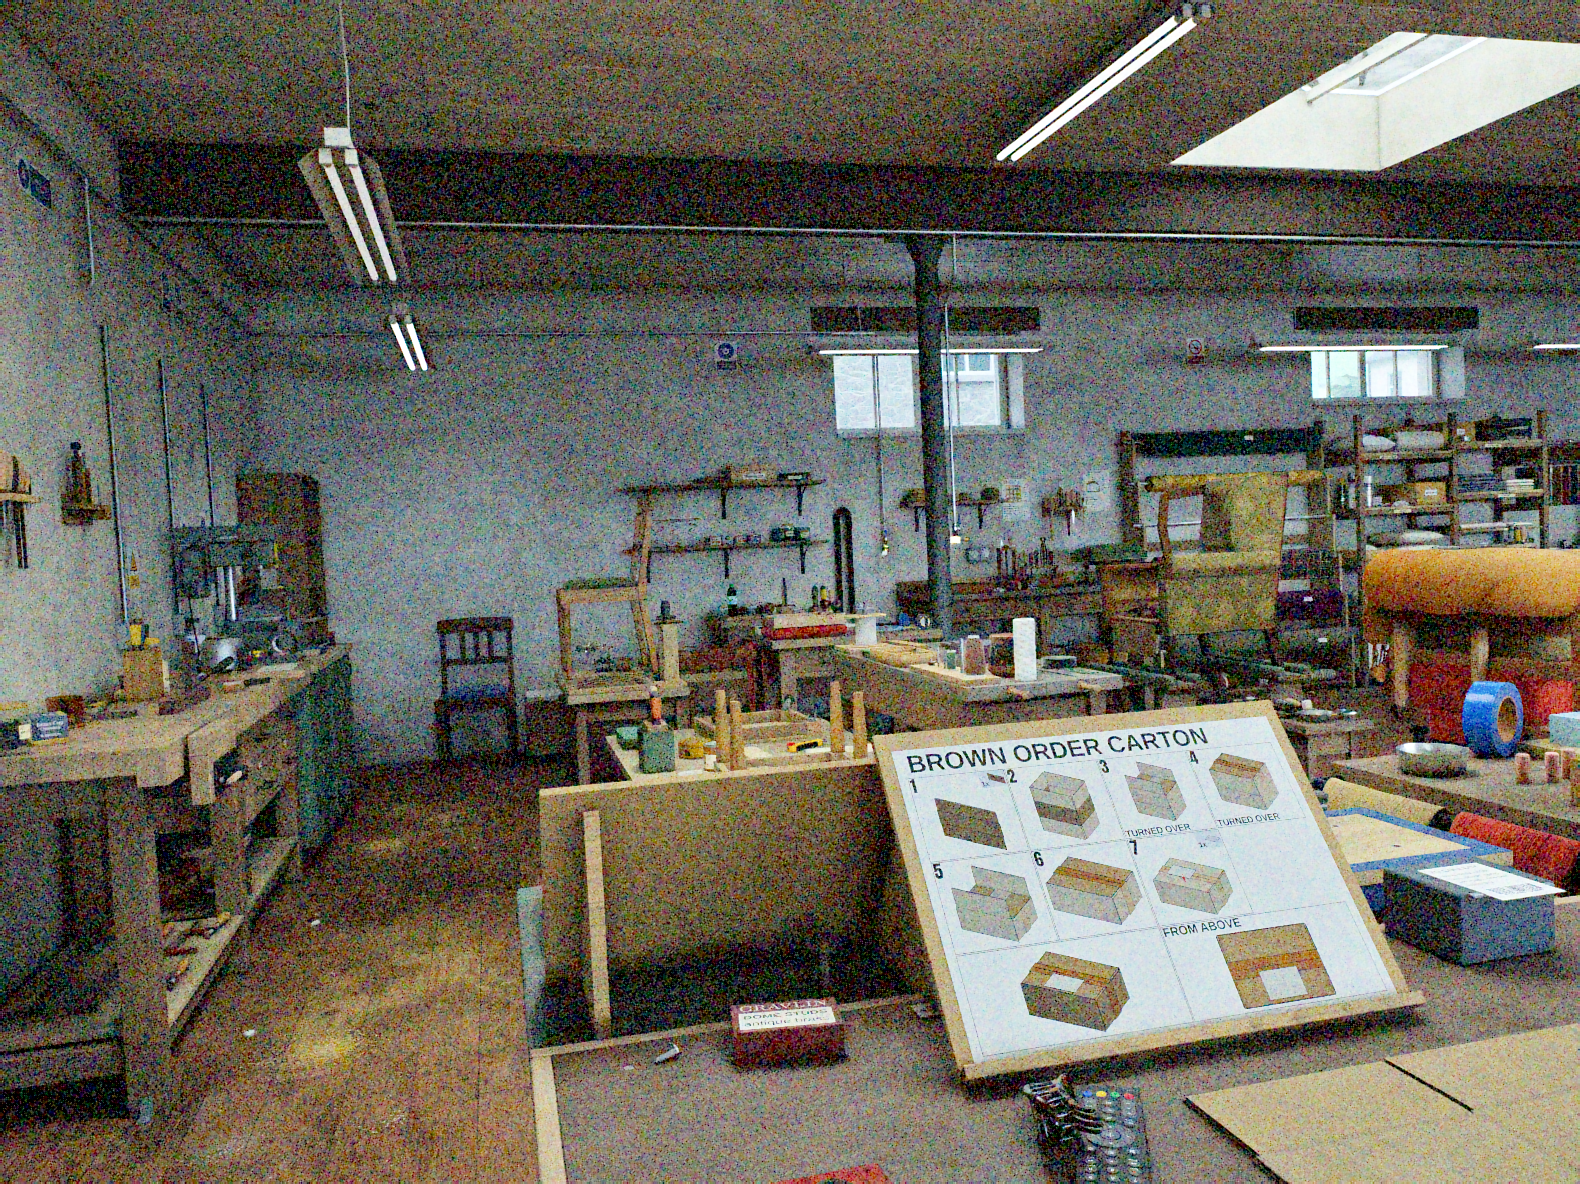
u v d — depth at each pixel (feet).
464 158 16.716
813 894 4.614
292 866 15.982
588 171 17.139
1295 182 19.991
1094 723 4.048
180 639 17.326
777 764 11.115
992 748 3.918
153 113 14.770
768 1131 3.105
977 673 10.440
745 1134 3.095
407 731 24.958
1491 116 17.633
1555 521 32.039
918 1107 3.195
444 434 24.958
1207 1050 3.455
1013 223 18.770
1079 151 18.057
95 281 13.937
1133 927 3.622
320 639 24.354
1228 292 29.396
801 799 4.224
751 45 13.610
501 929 13.512
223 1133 8.958
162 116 14.882
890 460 27.381
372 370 24.571
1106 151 18.094
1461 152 19.017
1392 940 4.269
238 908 12.446
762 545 25.830
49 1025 9.626
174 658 16.942
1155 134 17.411
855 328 27.081
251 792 12.966
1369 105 19.766
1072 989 3.473
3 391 11.430
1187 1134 2.987
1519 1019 3.562
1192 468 29.300
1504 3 13.453
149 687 12.324
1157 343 28.962
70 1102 9.613
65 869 12.296
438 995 11.572
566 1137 3.125
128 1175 8.404
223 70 13.599
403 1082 9.685
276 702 13.735
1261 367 29.688
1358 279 28.946
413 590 24.901
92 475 13.874
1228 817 3.911
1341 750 13.867
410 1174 8.232
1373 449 28.985
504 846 17.348
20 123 12.278
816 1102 3.252
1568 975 3.876
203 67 13.492
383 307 24.586
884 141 17.143
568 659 19.113
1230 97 16.030
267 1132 8.944
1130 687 27.647
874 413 28.248
